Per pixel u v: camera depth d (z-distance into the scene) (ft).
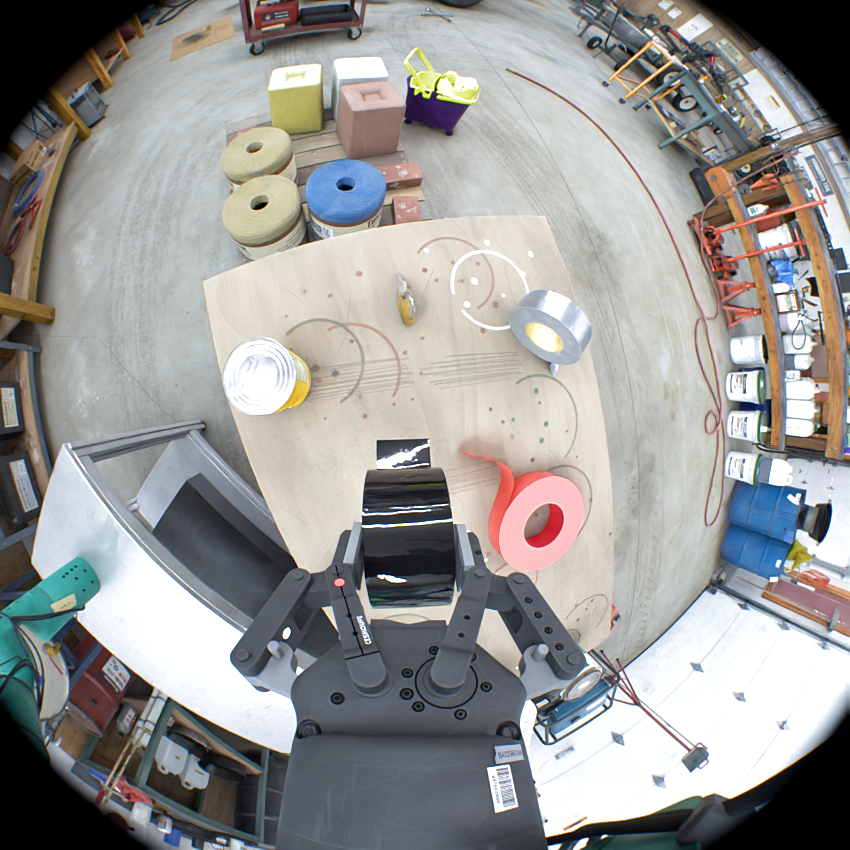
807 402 3.697
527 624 0.341
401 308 1.187
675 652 5.619
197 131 2.328
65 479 0.937
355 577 0.449
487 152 3.625
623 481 4.873
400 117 2.253
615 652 5.830
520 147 3.756
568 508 1.407
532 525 1.508
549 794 3.033
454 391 1.326
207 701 1.259
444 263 1.258
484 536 1.439
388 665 0.273
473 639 0.296
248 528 2.758
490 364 1.358
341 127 2.421
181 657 1.209
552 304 1.050
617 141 4.369
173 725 2.111
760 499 5.592
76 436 2.456
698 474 5.789
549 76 3.741
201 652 1.253
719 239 5.134
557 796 2.892
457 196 3.600
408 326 1.248
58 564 0.888
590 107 4.107
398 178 2.829
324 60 2.582
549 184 3.957
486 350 1.346
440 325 1.282
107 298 2.431
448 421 1.333
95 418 2.569
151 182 2.300
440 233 1.237
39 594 0.490
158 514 2.579
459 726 0.201
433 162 3.445
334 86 2.062
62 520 0.923
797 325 3.486
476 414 1.363
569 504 1.406
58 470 0.913
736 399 5.774
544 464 1.486
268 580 2.689
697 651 5.127
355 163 2.152
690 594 6.798
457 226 1.253
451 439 1.344
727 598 6.129
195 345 2.970
